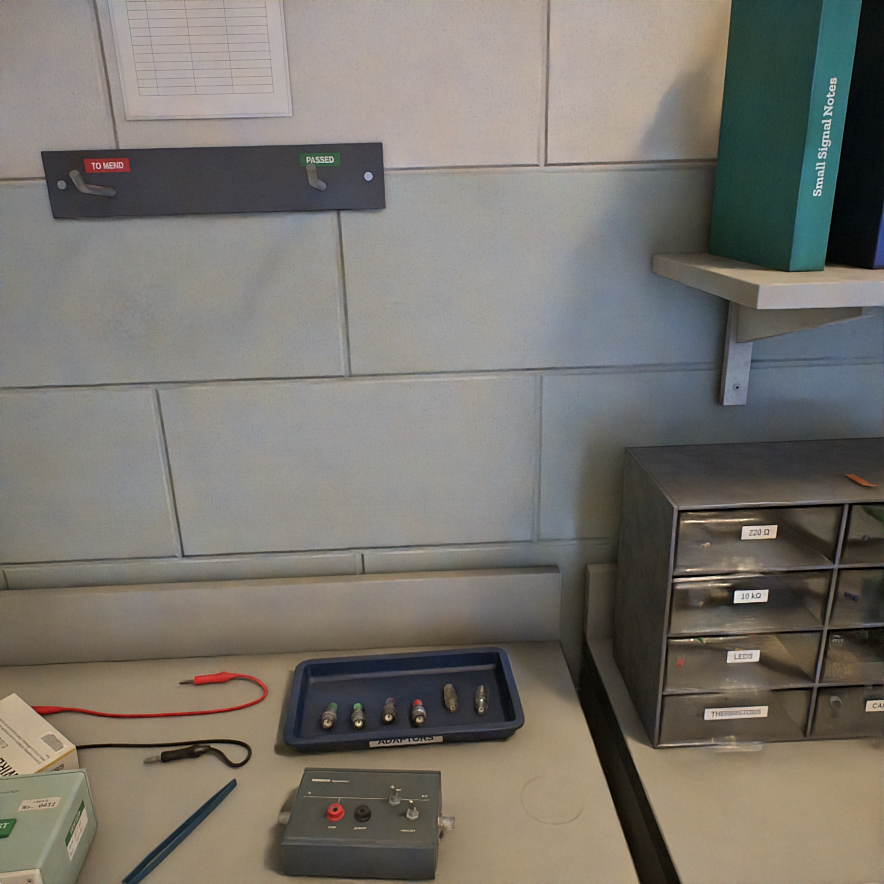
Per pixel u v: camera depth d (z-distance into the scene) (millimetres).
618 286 762
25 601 826
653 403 805
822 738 706
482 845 605
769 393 807
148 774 689
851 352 796
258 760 702
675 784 661
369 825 583
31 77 676
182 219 722
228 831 625
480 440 811
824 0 508
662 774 672
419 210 729
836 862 582
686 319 776
